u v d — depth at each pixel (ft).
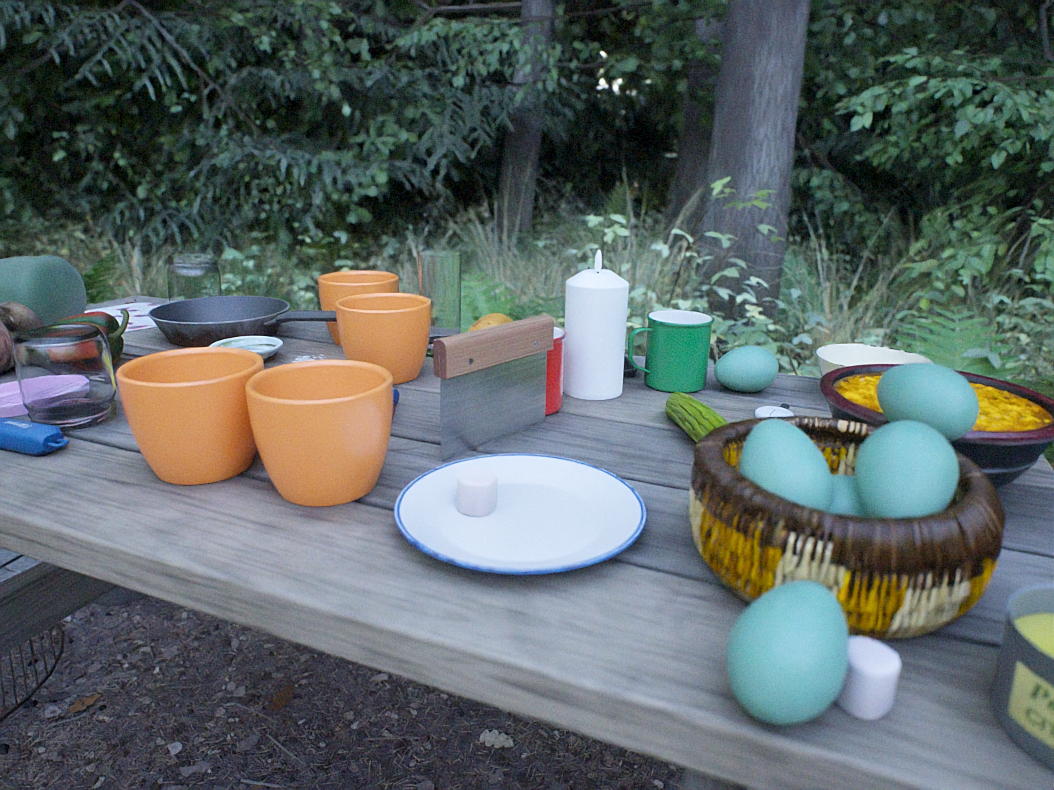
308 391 2.176
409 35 11.709
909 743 1.220
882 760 1.184
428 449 2.377
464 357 2.215
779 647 1.190
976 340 8.377
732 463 1.903
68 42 12.408
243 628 5.300
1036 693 1.166
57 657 4.796
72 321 3.084
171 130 15.999
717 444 1.741
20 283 3.374
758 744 1.241
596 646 1.445
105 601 5.532
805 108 14.230
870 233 11.845
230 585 1.658
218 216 14.161
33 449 2.249
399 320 2.882
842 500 1.600
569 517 1.932
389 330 2.881
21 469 2.180
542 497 2.040
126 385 1.969
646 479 2.202
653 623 1.519
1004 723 1.245
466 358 2.222
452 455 2.317
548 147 23.581
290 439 1.860
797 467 1.522
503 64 16.486
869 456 1.512
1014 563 1.768
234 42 13.960
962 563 1.391
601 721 1.358
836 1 11.813
